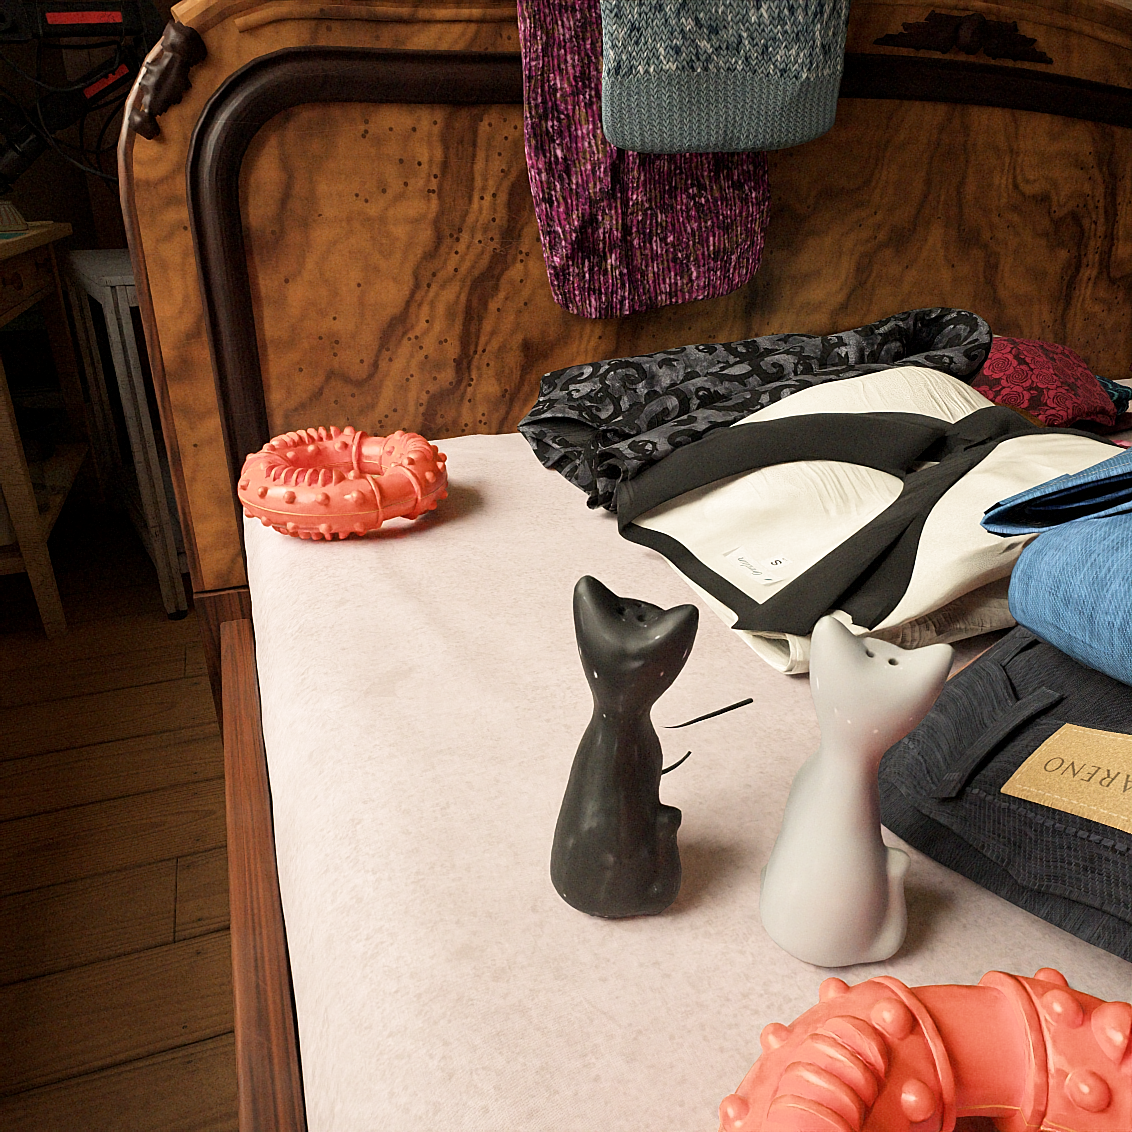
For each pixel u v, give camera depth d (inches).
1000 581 16.72
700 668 16.58
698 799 13.05
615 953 10.44
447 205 29.76
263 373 29.79
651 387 28.24
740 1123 7.01
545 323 32.86
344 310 29.93
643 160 30.15
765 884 10.62
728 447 20.74
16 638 65.20
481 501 25.01
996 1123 8.06
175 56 24.87
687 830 12.39
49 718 55.59
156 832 46.04
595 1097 8.75
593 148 29.31
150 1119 31.73
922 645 16.30
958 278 39.31
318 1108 9.79
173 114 25.70
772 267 35.49
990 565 15.52
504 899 11.19
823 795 9.78
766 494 20.21
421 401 32.32
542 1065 9.07
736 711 15.26
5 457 58.76
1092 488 12.08
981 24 33.95
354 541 21.94
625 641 9.56
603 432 23.82
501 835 12.26
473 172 29.62
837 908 9.69
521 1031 9.44
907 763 12.30
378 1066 9.38
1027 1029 7.61
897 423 20.15
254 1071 16.12
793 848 10.06
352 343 30.50
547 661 16.68
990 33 34.63
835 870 9.68
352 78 26.66
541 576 20.45
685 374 28.48
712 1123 8.49
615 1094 8.78
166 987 37.10
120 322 58.37
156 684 59.59
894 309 38.69
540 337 33.02
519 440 31.08
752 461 20.37
